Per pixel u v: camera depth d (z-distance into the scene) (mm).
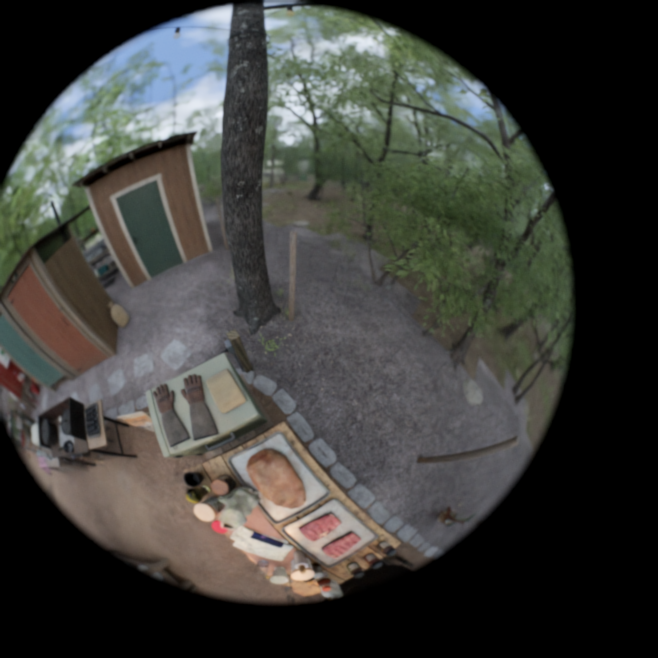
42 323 743
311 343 2100
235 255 1595
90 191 1349
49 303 800
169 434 642
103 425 664
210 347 2093
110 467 717
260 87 514
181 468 1029
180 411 764
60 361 1114
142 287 3072
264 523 351
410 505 500
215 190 6430
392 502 625
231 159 939
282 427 746
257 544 235
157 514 503
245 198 1197
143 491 676
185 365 1902
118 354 1924
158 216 2621
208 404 810
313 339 2139
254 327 2232
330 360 1922
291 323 2329
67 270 1119
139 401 1483
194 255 3654
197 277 3153
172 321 2401
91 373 1595
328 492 461
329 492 456
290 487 484
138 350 2010
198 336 2211
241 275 1763
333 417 1459
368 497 758
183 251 3427
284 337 2179
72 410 524
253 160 983
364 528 247
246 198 1200
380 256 3463
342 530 272
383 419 1350
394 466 941
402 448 1060
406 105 755
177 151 2005
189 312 2523
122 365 1804
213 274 3186
